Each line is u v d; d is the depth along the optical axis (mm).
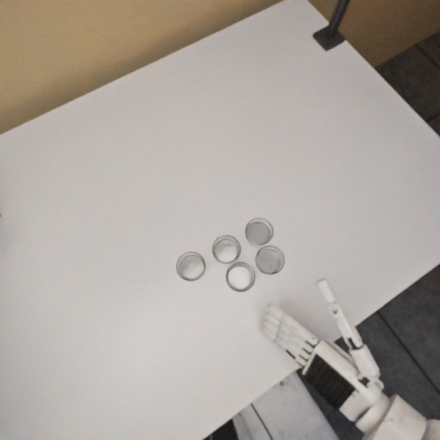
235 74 633
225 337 475
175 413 443
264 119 599
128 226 529
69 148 575
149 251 516
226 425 645
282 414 735
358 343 306
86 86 648
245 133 589
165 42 668
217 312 487
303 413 736
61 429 436
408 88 1499
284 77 631
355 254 518
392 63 1546
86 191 549
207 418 441
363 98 617
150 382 455
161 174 561
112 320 482
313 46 658
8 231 525
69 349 468
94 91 616
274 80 629
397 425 285
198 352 468
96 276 502
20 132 585
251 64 641
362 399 311
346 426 1053
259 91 620
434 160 575
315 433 723
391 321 1161
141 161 568
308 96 617
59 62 569
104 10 535
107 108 604
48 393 449
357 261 514
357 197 550
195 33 694
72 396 449
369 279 505
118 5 541
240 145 581
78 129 588
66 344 470
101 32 566
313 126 595
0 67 517
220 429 643
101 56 608
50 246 517
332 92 621
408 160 574
